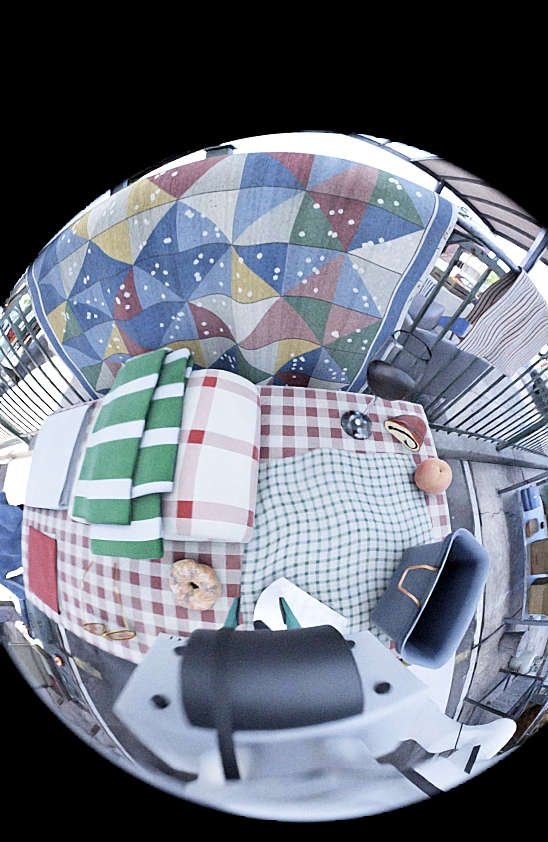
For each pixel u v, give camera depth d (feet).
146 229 0.314
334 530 1.216
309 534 1.185
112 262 0.369
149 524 0.706
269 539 1.138
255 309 1.025
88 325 0.722
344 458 1.375
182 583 0.905
